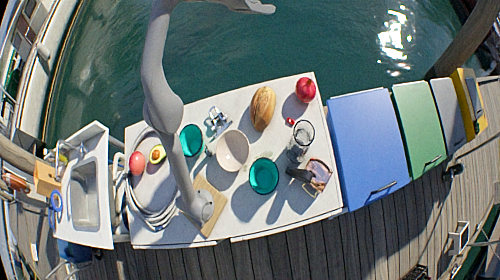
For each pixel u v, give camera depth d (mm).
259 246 1454
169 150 428
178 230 743
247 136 808
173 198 752
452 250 1103
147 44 279
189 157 730
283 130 803
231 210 750
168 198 774
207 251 1466
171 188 783
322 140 783
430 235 1287
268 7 460
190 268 1438
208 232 723
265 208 743
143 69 289
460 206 1269
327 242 1419
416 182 1434
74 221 702
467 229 991
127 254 1476
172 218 755
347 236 1412
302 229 1459
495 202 551
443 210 1315
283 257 1421
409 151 852
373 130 895
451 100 888
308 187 748
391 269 1289
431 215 1333
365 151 876
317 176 669
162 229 747
